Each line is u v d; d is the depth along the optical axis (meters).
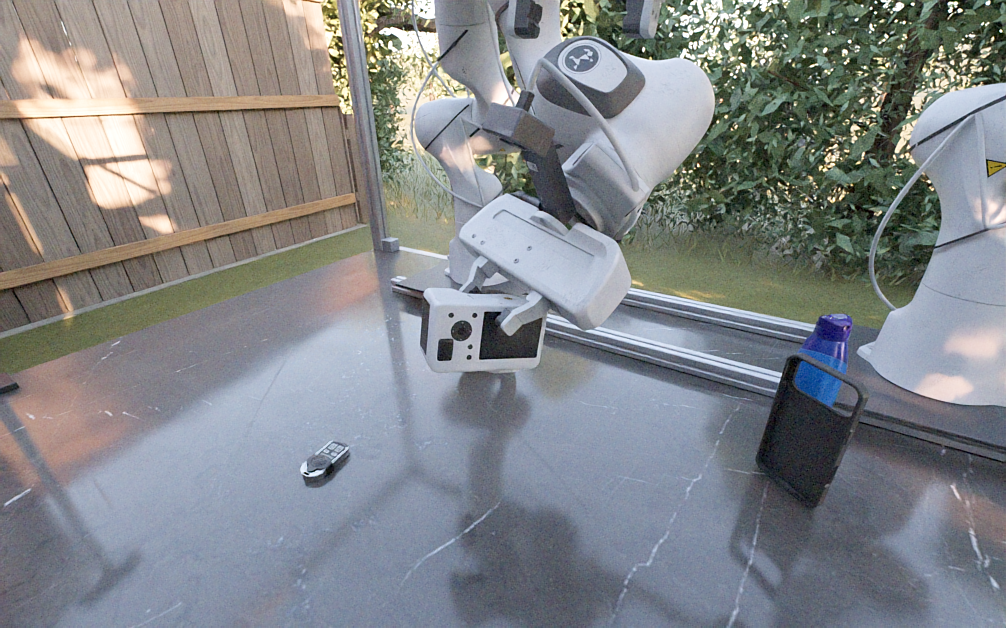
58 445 0.638
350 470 0.581
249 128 3.639
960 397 0.611
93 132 2.851
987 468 0.558
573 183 0.427
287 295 1.111
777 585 0.433
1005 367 0.589
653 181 0.443
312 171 4.199
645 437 0.623
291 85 3.847
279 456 0.607
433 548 0.478
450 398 0.715
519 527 0.498
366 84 1.227
